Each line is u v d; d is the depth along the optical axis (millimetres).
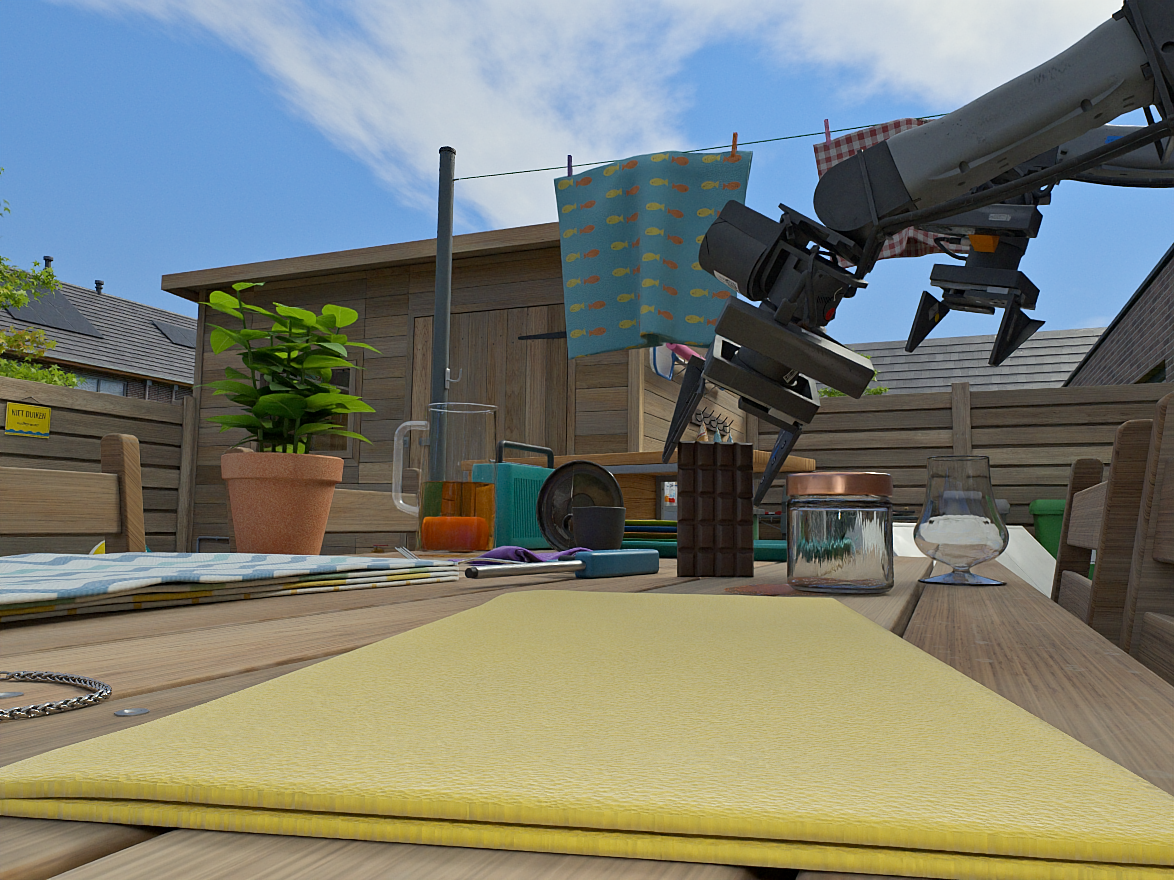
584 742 162
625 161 2448
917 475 6337
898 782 135
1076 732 196
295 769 137
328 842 123
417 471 1541
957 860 113
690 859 117
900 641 301
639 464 2453
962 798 127
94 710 205
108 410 5090
